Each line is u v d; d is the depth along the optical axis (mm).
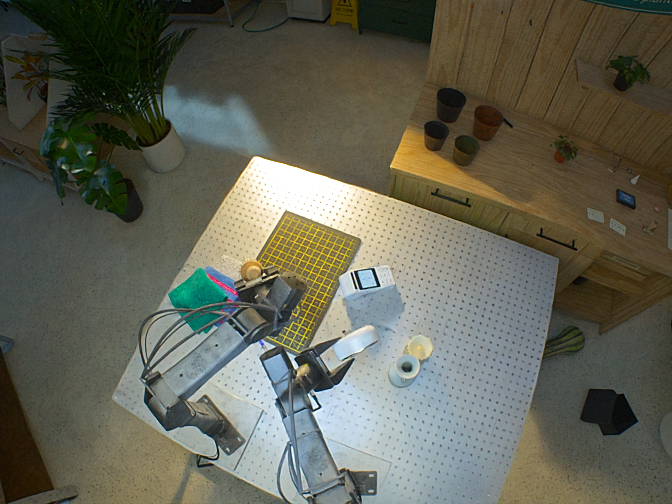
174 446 1777
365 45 3271
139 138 2446
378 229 1326
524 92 1489
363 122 2772
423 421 1028
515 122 1559
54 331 2089
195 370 673
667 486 1523
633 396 1740
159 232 2401
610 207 1335
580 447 1649
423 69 3075
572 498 1528
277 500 1646
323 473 601
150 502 1621
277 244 1311
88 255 2346
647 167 1437
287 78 3066
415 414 1037
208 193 2527
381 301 1205
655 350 1852
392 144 2659
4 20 4416
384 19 3113
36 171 2569
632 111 1269
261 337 756
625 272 1552
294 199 1398
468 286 1214
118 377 1955
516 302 1178
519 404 1024
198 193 2532
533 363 1079
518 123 1556
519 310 1164
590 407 1684
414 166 1448
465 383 1069
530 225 1448
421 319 1171
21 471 1544
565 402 1780
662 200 1345
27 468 1550
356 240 1306
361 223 1340
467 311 1187
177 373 664
